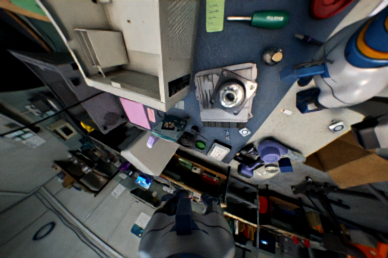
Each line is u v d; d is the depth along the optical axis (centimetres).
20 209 134.5
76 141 202.3
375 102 16.5
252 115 36.5
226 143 51.8
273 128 36.7
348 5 14.3
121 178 205.9
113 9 27.1
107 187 188.8
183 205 9.7
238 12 20.0
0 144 111.5
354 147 52.9
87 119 68.2
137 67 40.0
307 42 17.9
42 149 149.3
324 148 72.6
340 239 91.0
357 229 159.9
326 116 26.6
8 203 131.7
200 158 214.8
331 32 16.4
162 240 8.0
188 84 34.9
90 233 135.3
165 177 157.1
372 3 13.8
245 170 49.0
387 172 41.3
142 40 30.2
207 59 29.6
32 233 120.8
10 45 42.7
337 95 10.6
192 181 228.3
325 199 121.6
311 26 17.0
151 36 28.5
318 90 16.5
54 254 112.5
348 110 23.2
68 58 38.7
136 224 158.8
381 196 58.0
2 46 40.9
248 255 150.1
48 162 162.4
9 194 128.7
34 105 112.6
